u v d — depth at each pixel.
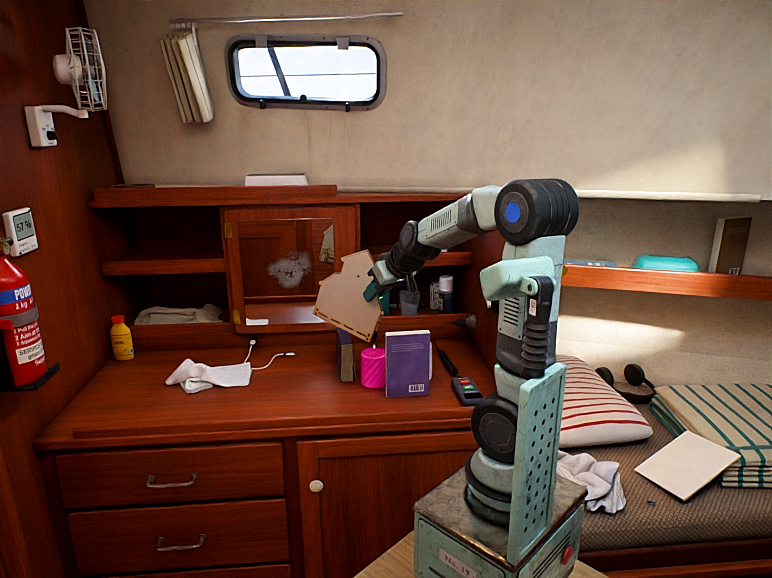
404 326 1.753
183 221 1.845
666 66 1.354
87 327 1.510
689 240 1.793
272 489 1.305
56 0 1.398
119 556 1.324
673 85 1.368
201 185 1.748
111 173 1.708
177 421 1.298
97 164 1.609
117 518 1.292
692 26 1.301
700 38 1.307
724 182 1.436
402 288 1.987
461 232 0.981
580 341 1.999
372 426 1.283
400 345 1.360
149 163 1.735
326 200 1.589
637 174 1.489
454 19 1.426
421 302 1.979
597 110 1.444
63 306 1.382
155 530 1.311
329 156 1.647
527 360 0.748
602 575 1.094
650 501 1.298
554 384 0.785
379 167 1.643
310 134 1.622
